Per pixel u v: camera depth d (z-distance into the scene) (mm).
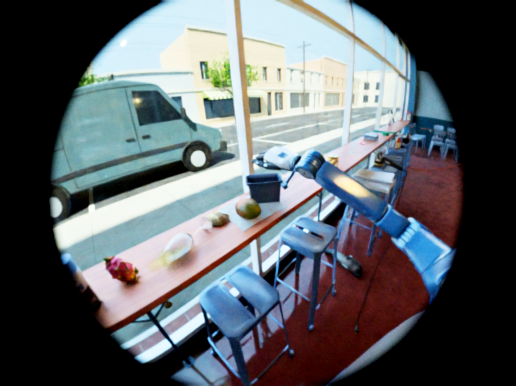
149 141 3974
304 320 1384
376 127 3344
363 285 1605
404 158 3077
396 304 1374
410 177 3674
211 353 1162
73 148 2955
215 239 777
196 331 1215
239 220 891
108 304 497
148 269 639
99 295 524
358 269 1694
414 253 401
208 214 964
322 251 1080
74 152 2986
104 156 3407
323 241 1150
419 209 2589
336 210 2594
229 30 879
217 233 814
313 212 2551
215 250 717
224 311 786
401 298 1413
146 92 3641
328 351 1146
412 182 3449
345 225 2447
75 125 2876
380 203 576
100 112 3145
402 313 1285
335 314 1397
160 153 4219
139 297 531
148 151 4002
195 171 4984
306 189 1147
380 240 2113
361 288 1580
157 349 1047
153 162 4158
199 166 5016
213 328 1321
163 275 613
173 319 1313
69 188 3050
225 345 1248
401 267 1714
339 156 1740
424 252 361
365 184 1757
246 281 930
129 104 3482
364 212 599
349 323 1311
